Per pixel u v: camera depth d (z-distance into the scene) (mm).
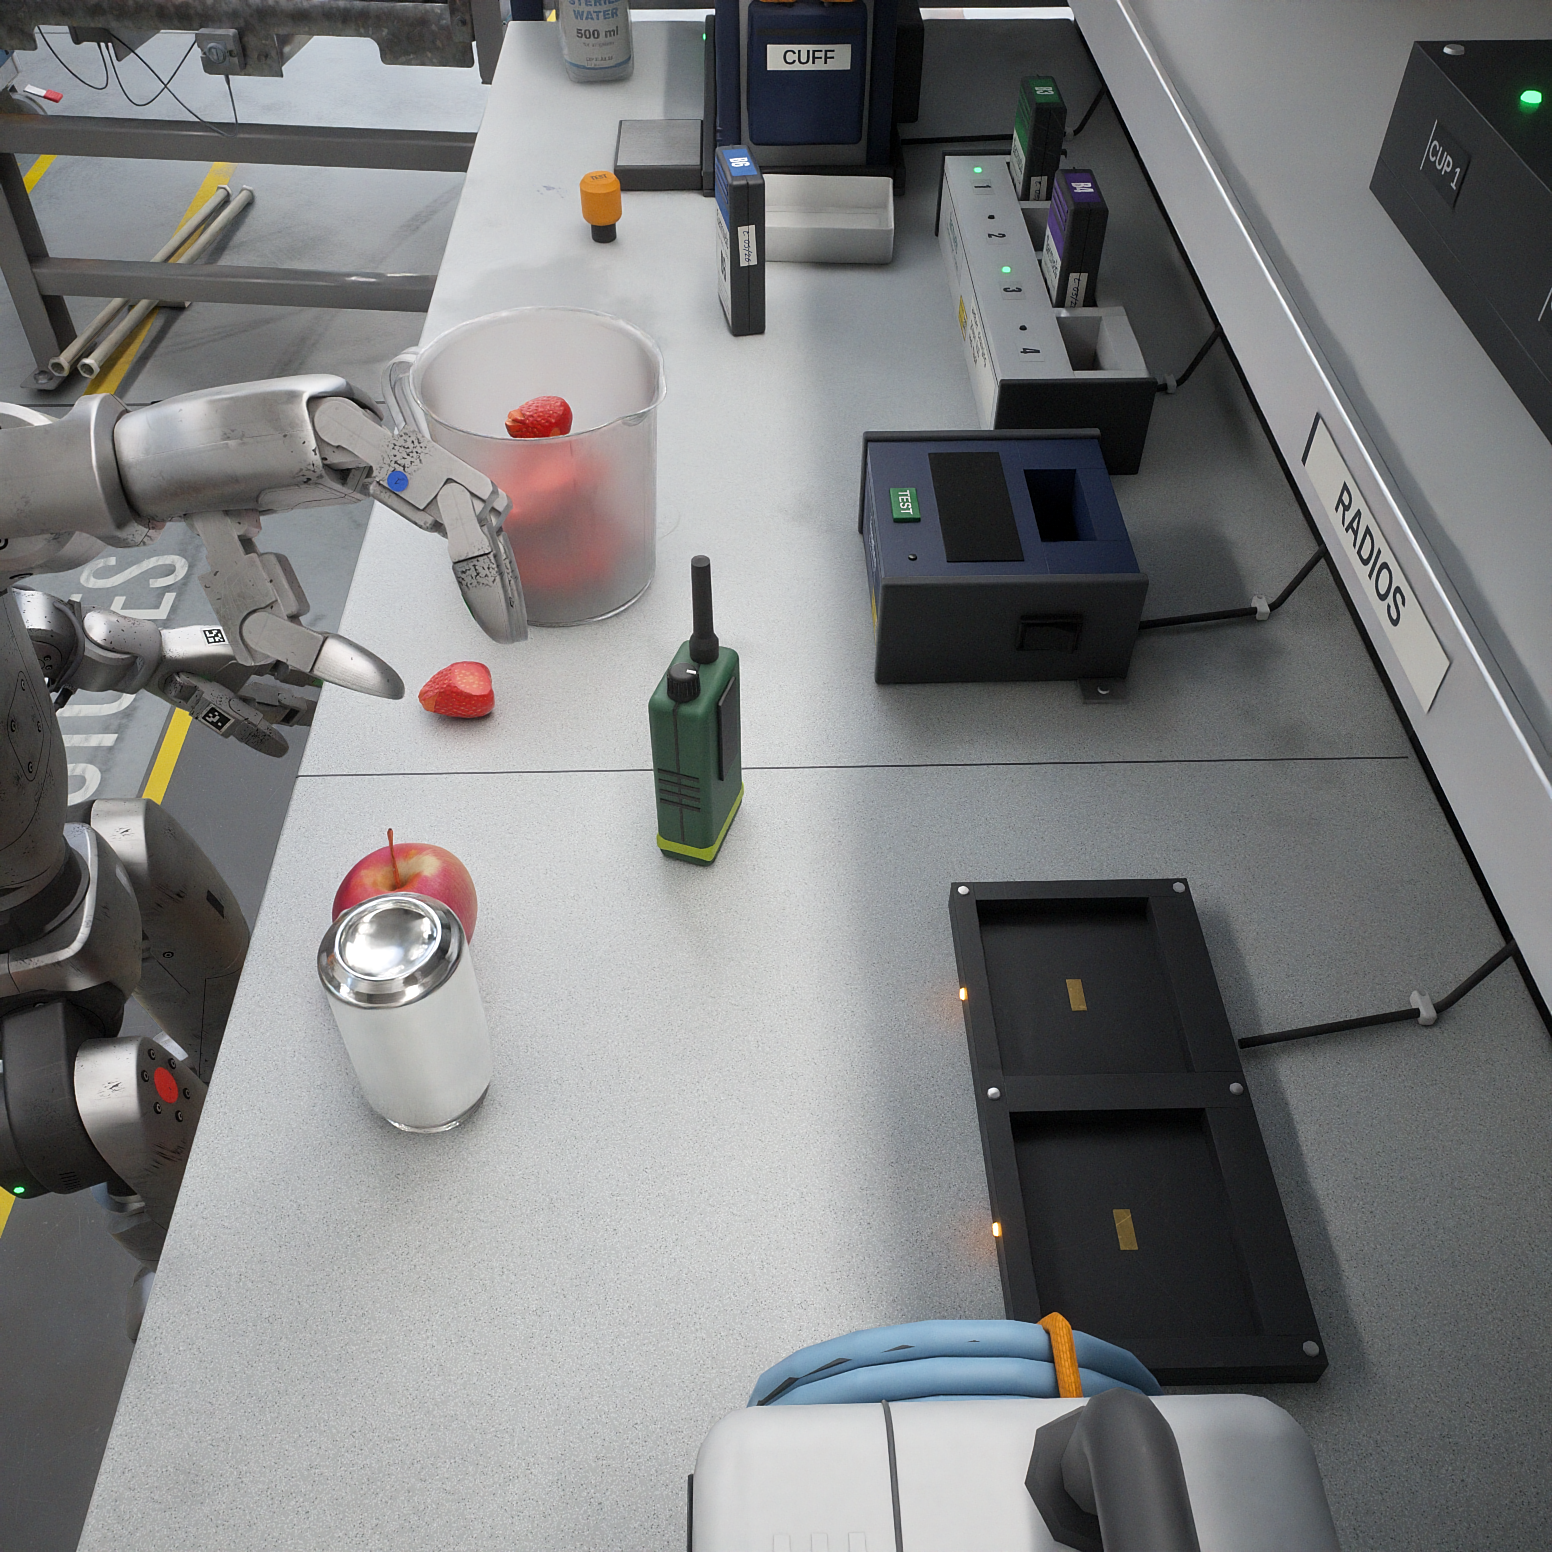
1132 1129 706
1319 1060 743
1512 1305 654
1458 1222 682
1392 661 373
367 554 1033
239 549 510
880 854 839
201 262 3222
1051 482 980
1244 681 944
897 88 1421
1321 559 1034
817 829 852
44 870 893
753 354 1227
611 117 1570
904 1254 669
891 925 802
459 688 894
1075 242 1093
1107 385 1048
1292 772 886
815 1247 671
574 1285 658
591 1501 594
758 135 1376
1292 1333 624
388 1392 625
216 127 2532
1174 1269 656
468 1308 650
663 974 779
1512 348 425
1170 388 1182
